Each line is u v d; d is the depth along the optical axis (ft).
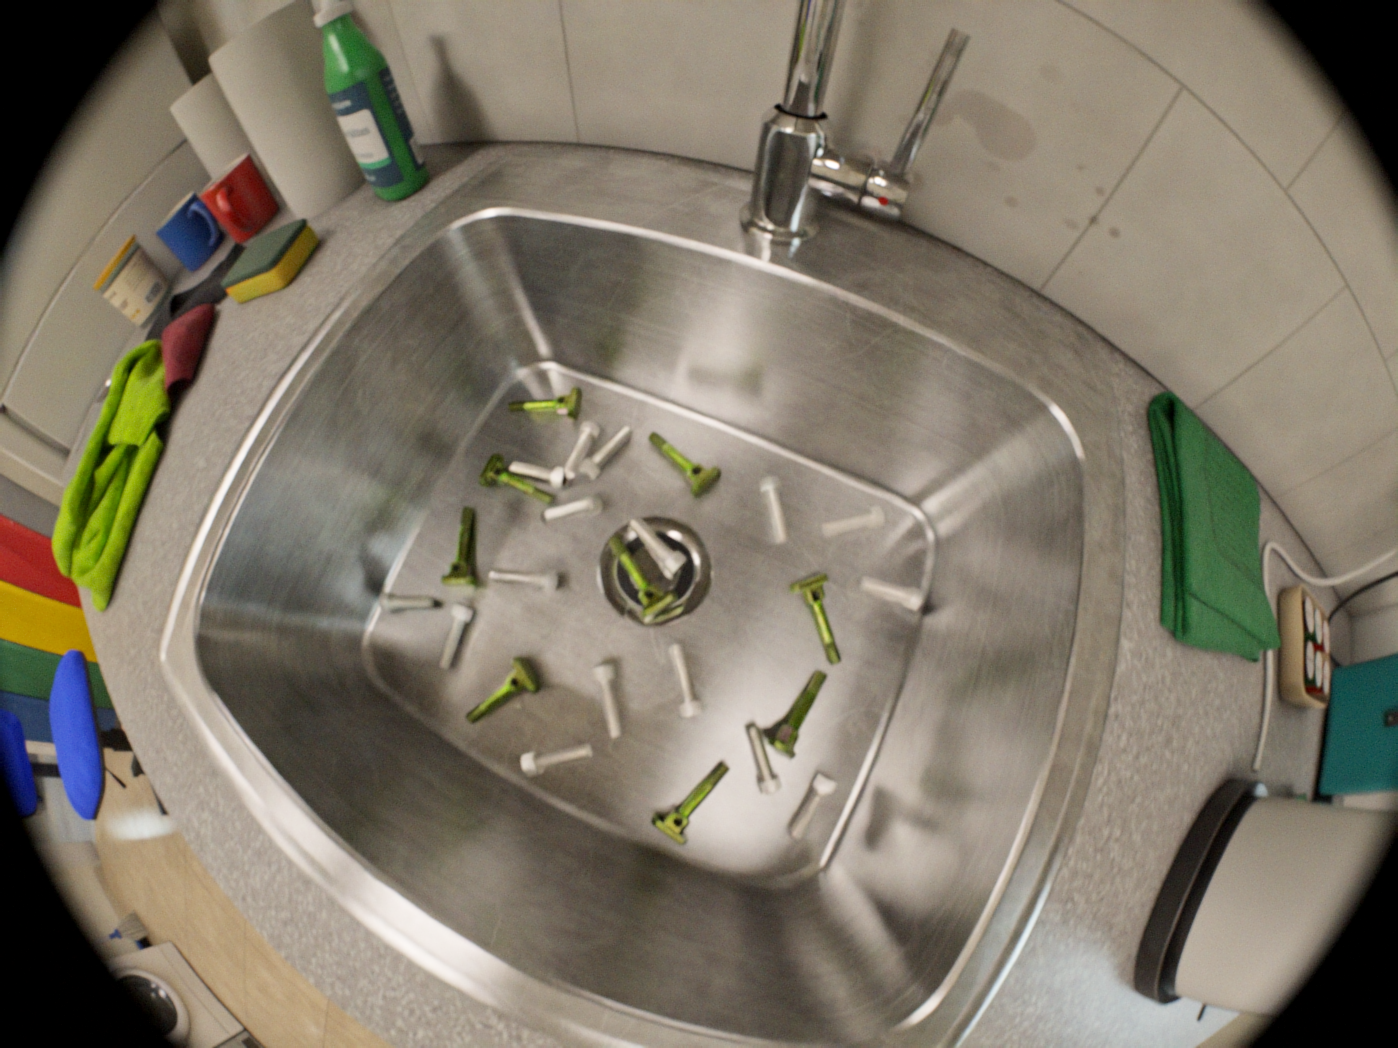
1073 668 0.530
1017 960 0.359
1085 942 0.351
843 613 1.113
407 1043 0.248
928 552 1.179
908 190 0.595
